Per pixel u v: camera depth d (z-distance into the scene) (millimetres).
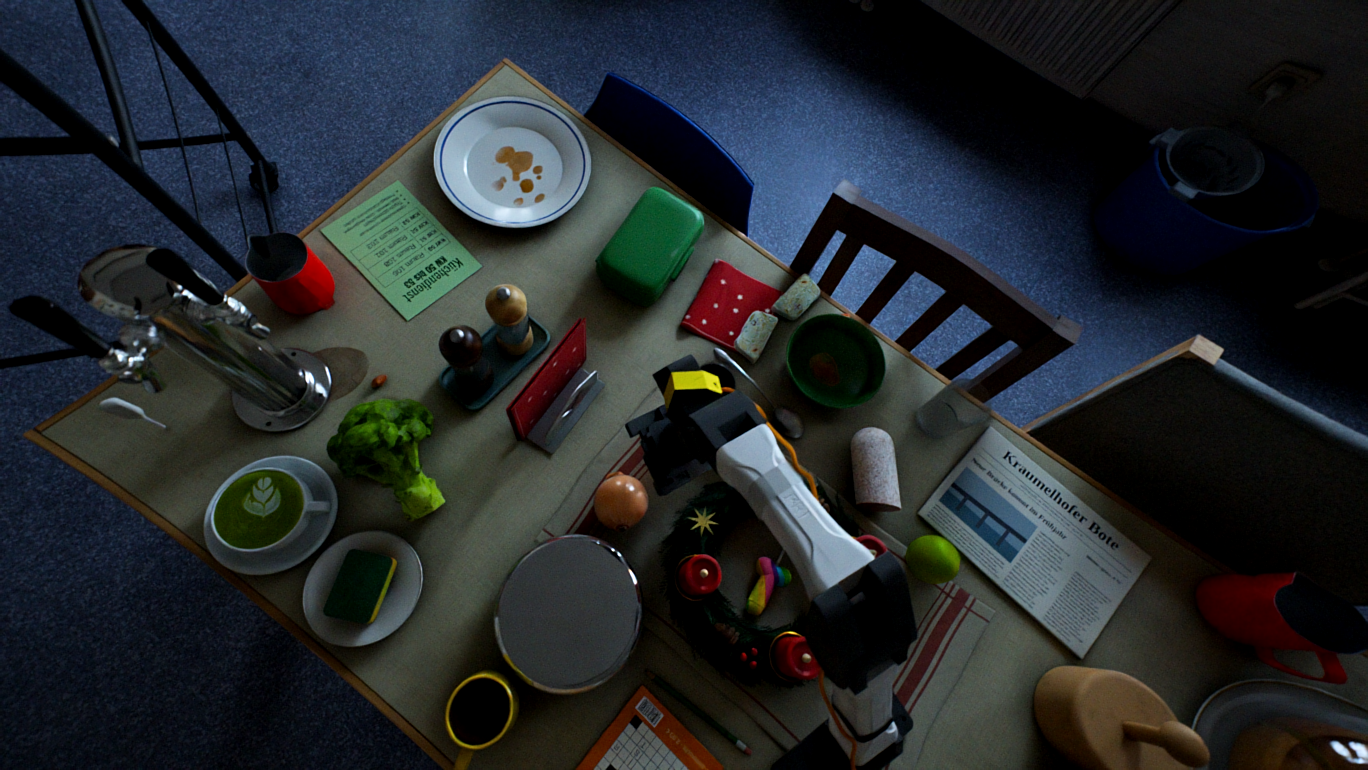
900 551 1115
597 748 980
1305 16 1980
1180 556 1162
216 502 980
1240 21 2032
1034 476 1172
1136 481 1280
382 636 989
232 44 2156
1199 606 1134
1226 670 1113
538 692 1001
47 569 1677
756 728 1015
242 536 970
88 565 1683
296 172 2047
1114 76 2260
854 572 687
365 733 1618
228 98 2099
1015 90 2410
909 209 2222
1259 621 1063
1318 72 2038
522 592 968
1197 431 1137
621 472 1110
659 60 2311
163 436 1065
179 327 804
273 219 1849
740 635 989
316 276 1095
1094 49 2110
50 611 1653
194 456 1060
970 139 2330
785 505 728
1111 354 2121
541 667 943
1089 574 1129
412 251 1197
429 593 1028
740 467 759
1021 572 1118
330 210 1208
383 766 1602
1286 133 2159
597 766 974
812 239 1207
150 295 766
